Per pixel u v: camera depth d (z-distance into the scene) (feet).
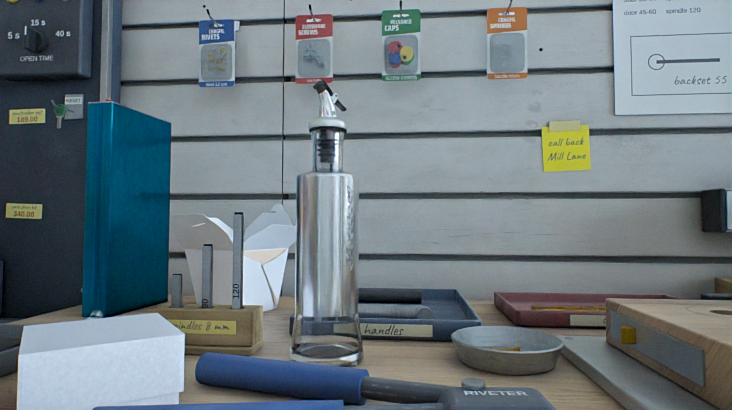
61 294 2.534
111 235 1.966
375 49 2.565
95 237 1.960
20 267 2.564
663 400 0.944
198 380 1.117
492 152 2.479
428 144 2.514
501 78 2.360
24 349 0.895
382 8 2.572
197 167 2.635
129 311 2.072
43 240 2.558
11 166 2.597
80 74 2.493
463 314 1.938
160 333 1.027
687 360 0.984
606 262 2.402
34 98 2.602
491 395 0.856
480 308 2.178
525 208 2.449
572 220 2.423
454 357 1.377
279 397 1.057
